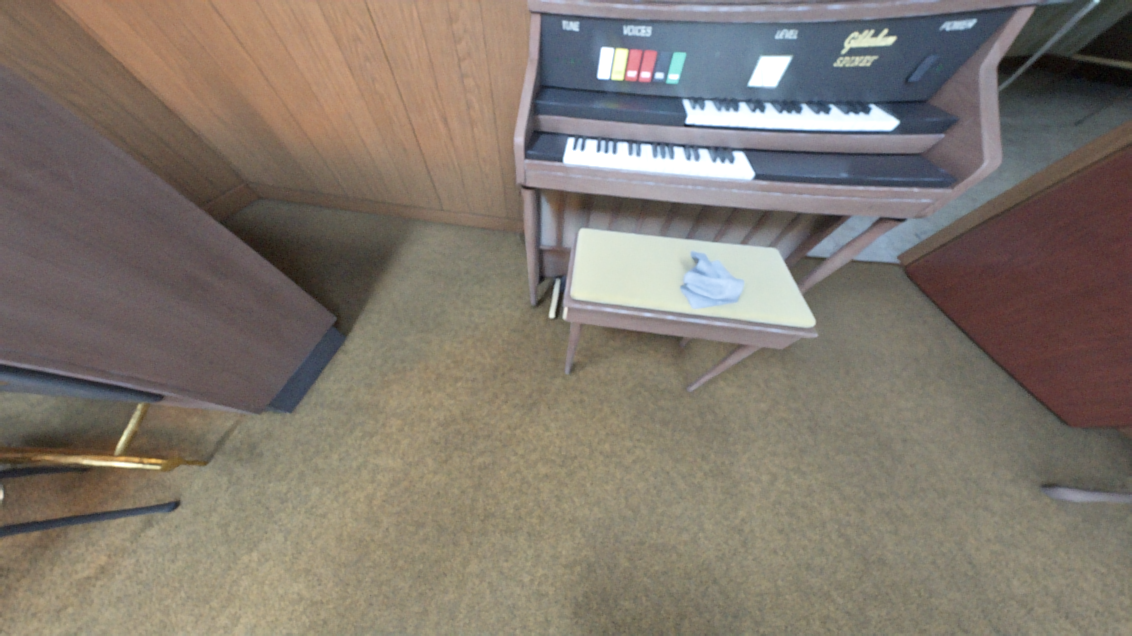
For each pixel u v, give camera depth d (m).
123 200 0.620
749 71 0.744
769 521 0.872
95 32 1.229
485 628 0.716
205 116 1.406
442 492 0.877
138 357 0.660
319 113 1.293
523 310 1.324
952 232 1.444
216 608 0.736
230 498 0.860
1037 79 3.324
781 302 0.664
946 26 0.683
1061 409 1.109
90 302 0.599
